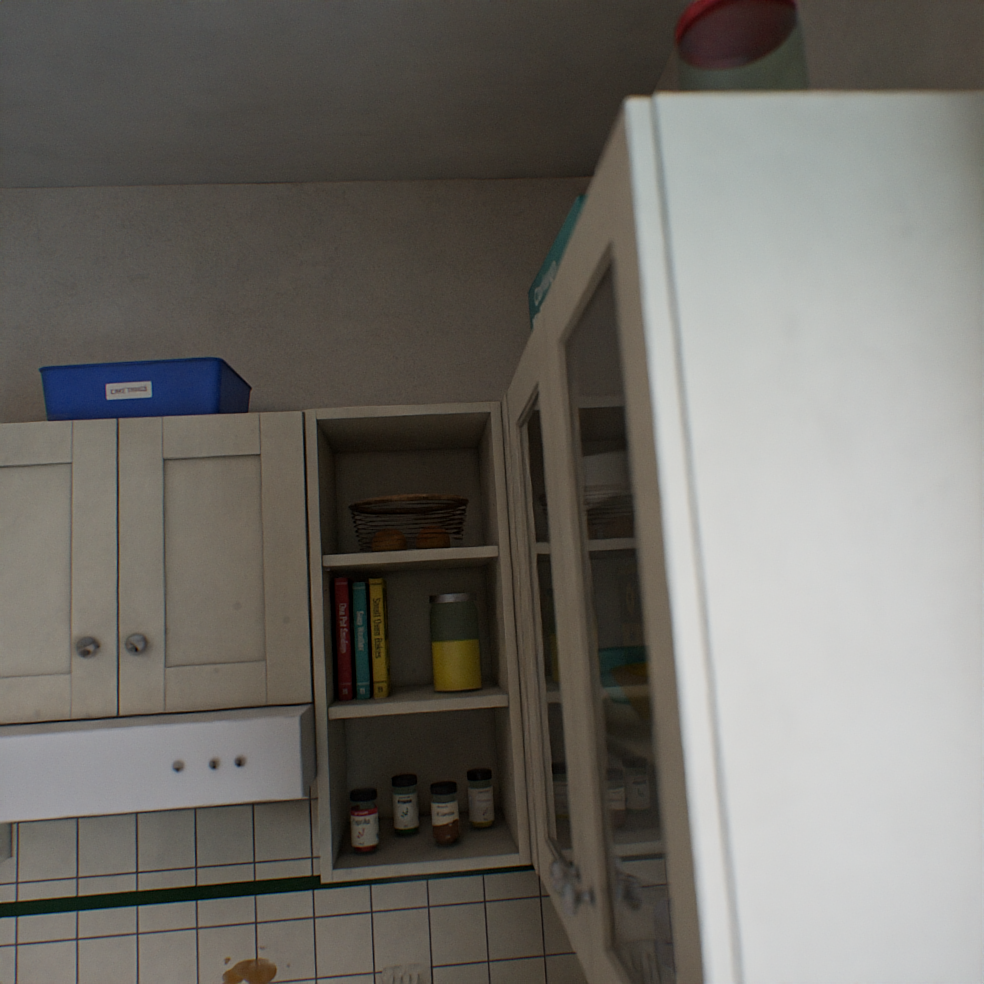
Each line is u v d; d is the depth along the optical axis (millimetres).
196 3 1242
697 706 516
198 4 1244
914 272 568
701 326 550
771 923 499
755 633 524
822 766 515
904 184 577
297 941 1547
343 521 1653
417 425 1467
